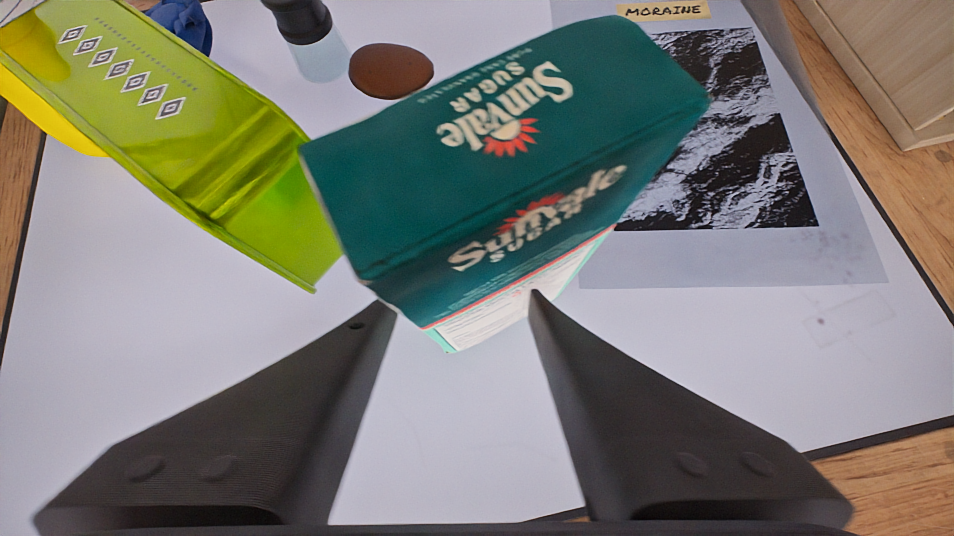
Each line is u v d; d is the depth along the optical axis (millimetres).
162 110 154
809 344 228
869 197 258
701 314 237
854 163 267
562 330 106
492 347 235
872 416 214
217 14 344
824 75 293
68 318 253
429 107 79
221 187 147
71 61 165
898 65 260
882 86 272
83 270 265
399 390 229
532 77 80
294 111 304
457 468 214
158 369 240
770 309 236
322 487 67
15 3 215
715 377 224
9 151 302
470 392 227
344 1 343
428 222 70
